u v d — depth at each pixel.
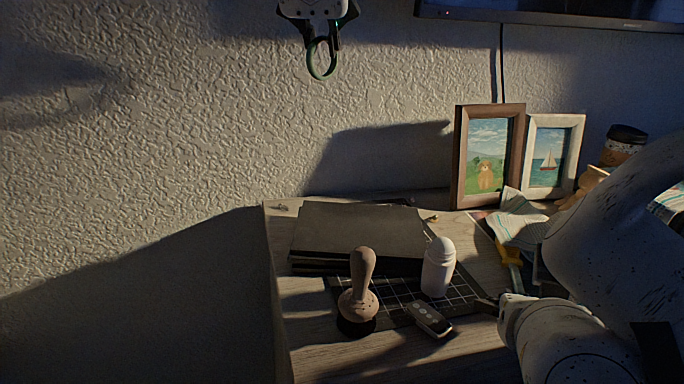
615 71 0.957
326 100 0.784
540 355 0.252
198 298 0.928
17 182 0.695
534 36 0.848
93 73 0.648
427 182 0.956
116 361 0.949
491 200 0.865
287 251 0.673
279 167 0.825
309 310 0.552
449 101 0.865
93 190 0.739
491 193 0.868
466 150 0.814
